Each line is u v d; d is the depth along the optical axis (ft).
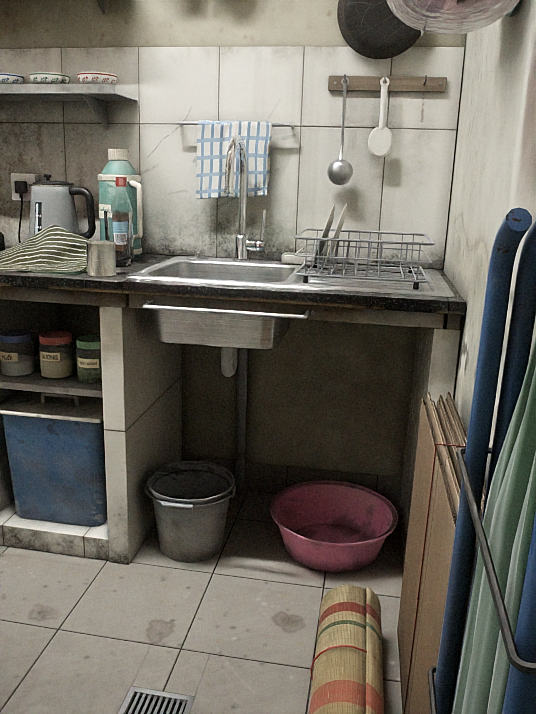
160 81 6.318
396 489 7.007
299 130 6.210
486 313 2.267
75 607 5.246
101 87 5.851
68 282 5.129
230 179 5.556
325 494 6.677
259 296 4.886
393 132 6.066
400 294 4.854
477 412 2.353
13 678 4.472
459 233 5.351
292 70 6.080
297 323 6.742
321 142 6.204
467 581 2.542
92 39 6.358
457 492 3.060
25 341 5.779
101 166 6.642
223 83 6.220
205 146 6.240
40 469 5.923
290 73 6.090
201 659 4.724
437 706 2.713
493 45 4.279
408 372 6.670
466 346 4.543
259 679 4.551
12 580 5.563
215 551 6.009
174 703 4.350
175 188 6.567
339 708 3.739
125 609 5.246
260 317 5.257
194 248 6.694
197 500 5.629
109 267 5.244
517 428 2.030
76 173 6.707
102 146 6.586
